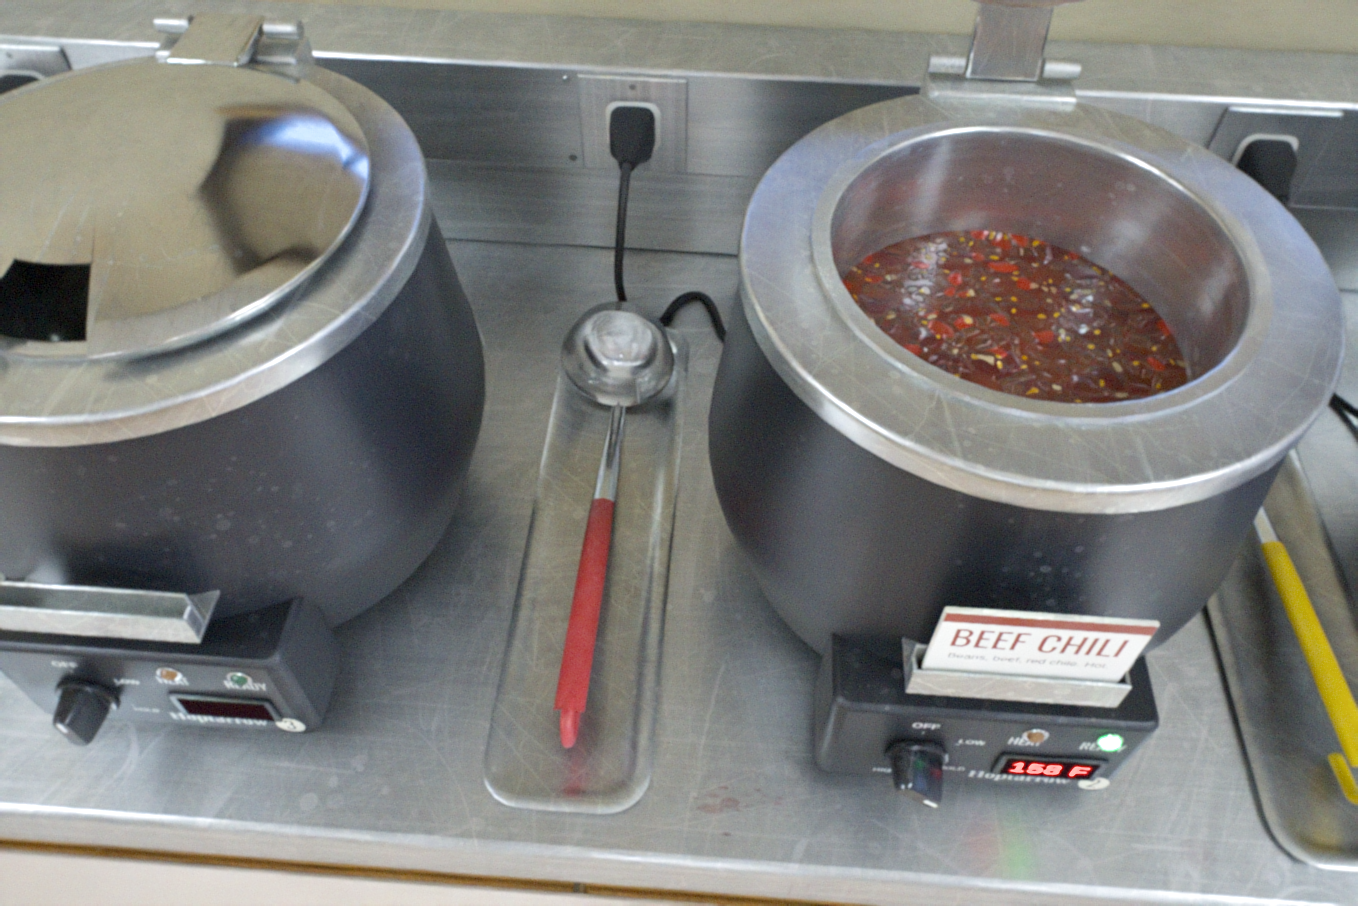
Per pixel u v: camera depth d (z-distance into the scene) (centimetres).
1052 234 65.4
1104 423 47.4
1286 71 78.8
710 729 67.2
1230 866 62.2
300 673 60.6
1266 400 48.5
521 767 65.3
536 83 79.4
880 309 62.1
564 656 66.6
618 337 83.5
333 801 64.0
